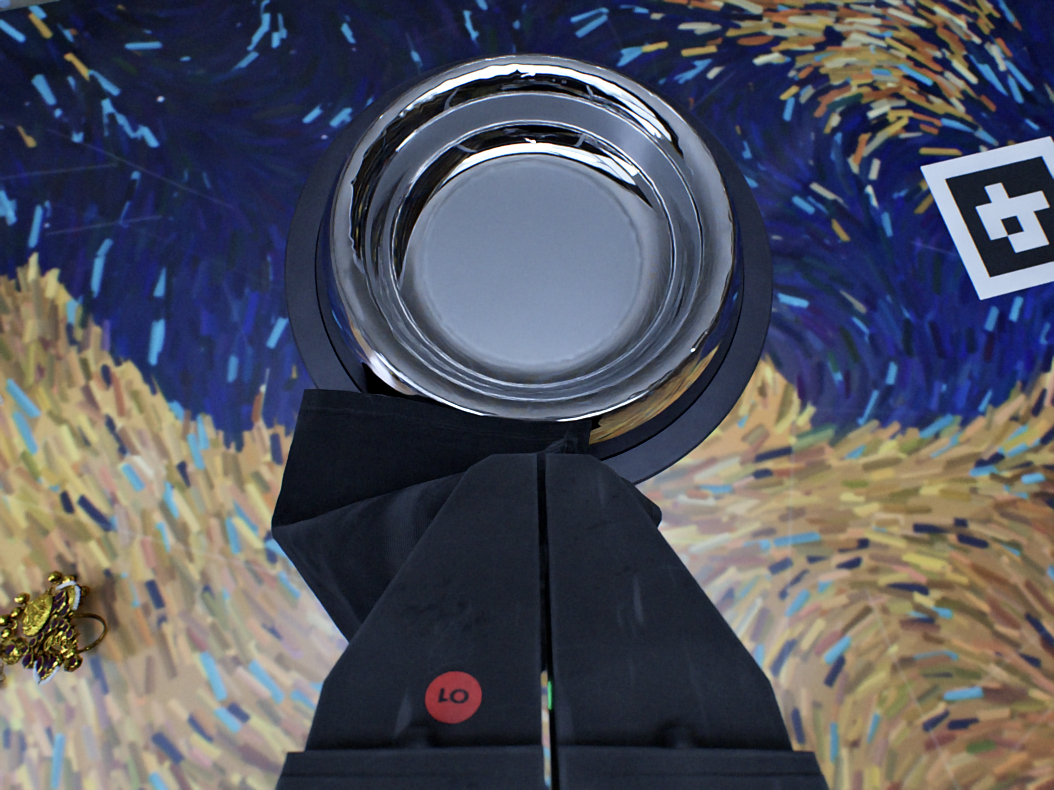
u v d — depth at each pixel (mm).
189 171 306
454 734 97
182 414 280
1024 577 278
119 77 316
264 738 252
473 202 307
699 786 85
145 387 282
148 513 270
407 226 301
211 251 298
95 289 291
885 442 290
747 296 299
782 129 325
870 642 270
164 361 285
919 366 299
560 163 314
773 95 329
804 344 299
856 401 293
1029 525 284
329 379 283
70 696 253
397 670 106
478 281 298
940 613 274
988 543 281
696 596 119
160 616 261
